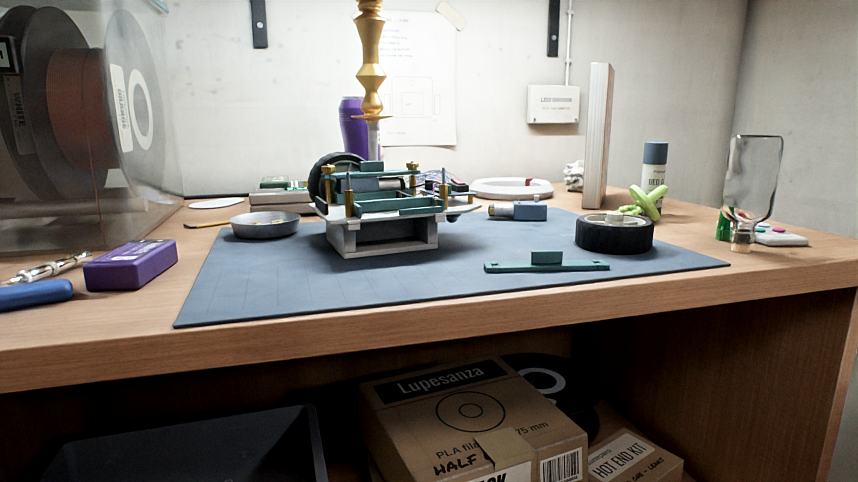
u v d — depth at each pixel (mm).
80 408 695
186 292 336
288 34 745
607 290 345
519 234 489
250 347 286
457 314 317
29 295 304
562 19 855
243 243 458
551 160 910
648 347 755
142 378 765
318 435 585
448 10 797
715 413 635
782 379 541
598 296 344
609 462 631
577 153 921
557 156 911
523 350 944
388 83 799
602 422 808
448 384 642
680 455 701
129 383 762
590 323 907
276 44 743
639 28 898
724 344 615
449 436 536
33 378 258
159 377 772
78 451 575
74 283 354
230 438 628
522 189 696
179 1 696
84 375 264
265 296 321
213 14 712
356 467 706
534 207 550
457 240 466
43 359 257
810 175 855
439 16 796
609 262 394
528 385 643
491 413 580
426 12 789
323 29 756
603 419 816
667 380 719
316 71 767
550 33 849
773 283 387
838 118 803
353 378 862
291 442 654
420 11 789
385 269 378
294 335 291
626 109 928
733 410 607
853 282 413
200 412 802
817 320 499
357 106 673
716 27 941
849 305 468
